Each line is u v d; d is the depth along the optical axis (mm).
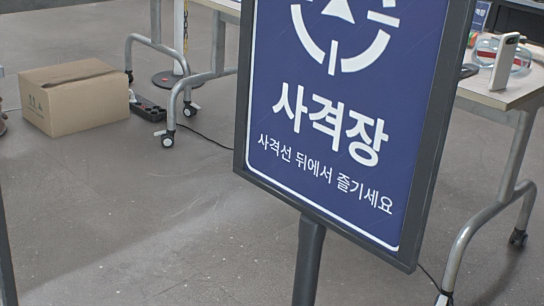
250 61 594
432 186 487
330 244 2150
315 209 591
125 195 2326
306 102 558
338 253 2106
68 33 4066
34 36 3950
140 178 2449
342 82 521
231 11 2135
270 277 1959
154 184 2416
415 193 493
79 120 2757
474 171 2750
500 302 1943
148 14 4653
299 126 574
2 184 2323
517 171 1869
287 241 2145
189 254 2031
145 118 2956
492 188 2620
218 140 2815
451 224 2334
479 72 1711
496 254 2180
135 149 2668
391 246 534
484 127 3216
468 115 3349
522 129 1781
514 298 1967
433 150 470
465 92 1582
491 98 1535
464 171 2741
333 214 575
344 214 564
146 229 2139
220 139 2826
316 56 534
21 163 2477
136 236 2097
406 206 510
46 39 3915
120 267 1942
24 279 1853
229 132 2902
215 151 2714
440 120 458
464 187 2607
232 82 3502
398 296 1928
